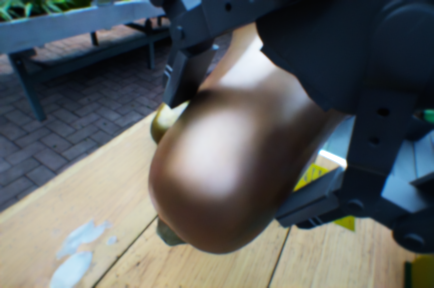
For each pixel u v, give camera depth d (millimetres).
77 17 1365
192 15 90
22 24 1155
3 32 1106
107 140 1632
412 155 733
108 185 333
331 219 102
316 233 317
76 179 334
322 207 97
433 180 84
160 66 2540
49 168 1406
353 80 68
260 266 277
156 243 282
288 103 116
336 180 100
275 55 80
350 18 62
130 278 252
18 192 1266
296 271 278
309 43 70
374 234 327
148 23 2159
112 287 244
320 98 77
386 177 74
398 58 53
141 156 381
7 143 1505
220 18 78
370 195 80
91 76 2221
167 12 104
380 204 85
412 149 756
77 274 248
